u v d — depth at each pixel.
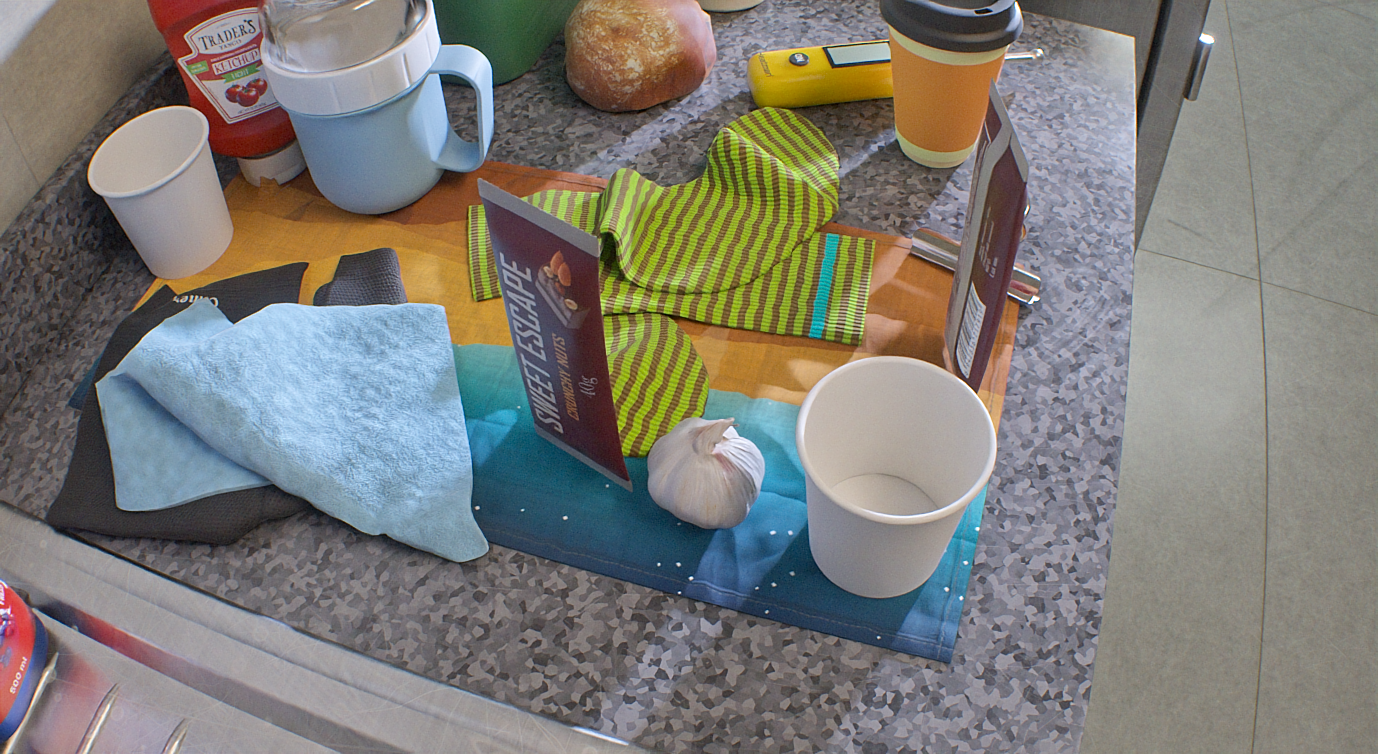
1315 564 1.431
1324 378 1.640
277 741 0.447
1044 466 0.511
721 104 0.687
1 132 0.531
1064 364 0.548
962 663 0.453
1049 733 0.429
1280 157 1.988
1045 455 0.515
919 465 0.489
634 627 0.472
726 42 0.730
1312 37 2.275
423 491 0.501
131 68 0.627
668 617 0.475
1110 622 1.410
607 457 0.488
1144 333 1.717
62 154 0.587
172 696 0.460
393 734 0.442
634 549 0.495
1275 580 1.423
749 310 0.572
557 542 0.499
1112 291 0.577
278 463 0.495
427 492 0.500
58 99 0.570
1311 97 2.120
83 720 0.451
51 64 0.555
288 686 0.457
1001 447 0.519
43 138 0.567
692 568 0.487
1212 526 1.488
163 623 0.477
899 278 0.587
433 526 0.487
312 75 0.536
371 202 0.614
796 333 0.563
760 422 0.533
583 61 0.663
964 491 0.456
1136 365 1.677
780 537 0.495
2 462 0.542
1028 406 0.533
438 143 0.617
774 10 0.753
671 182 0.643
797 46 0.724
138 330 0.573
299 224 0.639
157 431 0.516
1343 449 1.551
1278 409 1.607
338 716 0.448
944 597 0.471
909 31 0.559
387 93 0.556
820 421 0.458
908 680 0.450
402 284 0.592
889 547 0.429
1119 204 0.619
